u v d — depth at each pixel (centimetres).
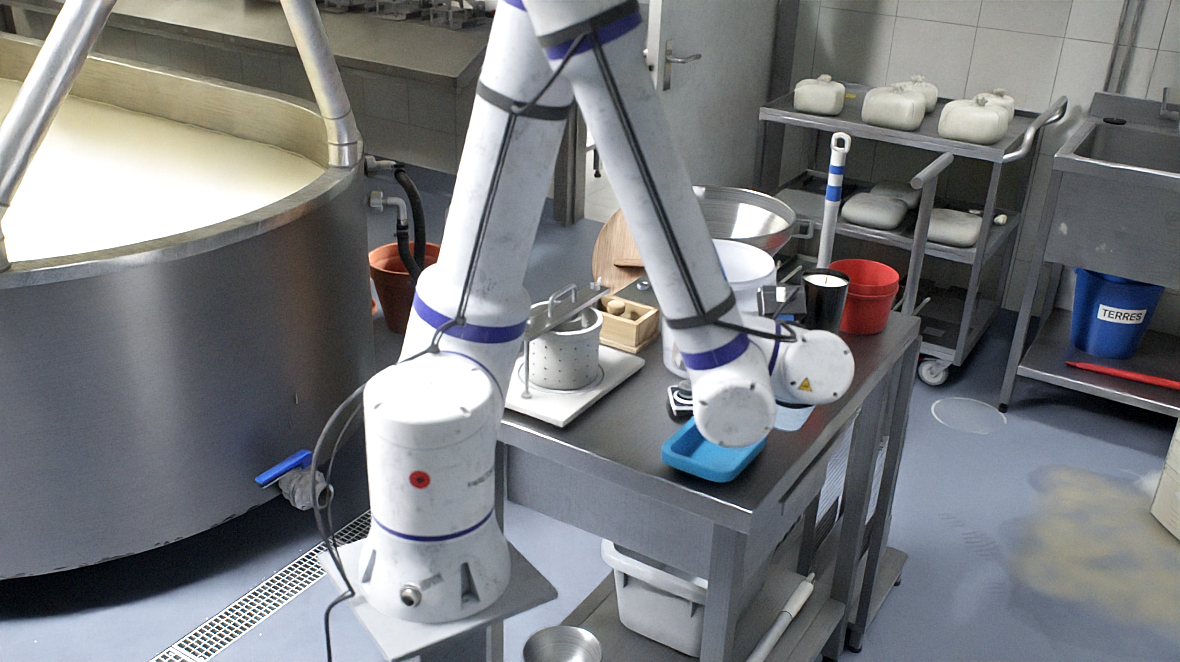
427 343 144.0
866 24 398.3
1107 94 362.8
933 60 390.2
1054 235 331.7
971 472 327.1
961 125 339.0
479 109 133.7
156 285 233.9
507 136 130.9
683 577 245.0
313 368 279.0
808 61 414.9
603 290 184.8
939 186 405.3
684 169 124.1
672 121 362.9
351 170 284.5
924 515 306.0
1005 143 343.7
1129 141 356.9
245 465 266.8
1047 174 383.4
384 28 466.0
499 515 188.7
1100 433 351.1
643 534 174.2
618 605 229.5
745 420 131.3
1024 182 381.7
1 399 227.4
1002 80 380.2
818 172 420.4
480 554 137.7
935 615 267.7
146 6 526.0
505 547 144.1
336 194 274.9
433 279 144.1
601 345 197.6
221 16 503.8
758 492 156.8
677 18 347.0
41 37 667.1
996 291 400.9
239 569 273.5
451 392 131.6
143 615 257.0
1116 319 351.7
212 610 259.5
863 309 202.8
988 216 339.2
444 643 134.4
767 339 144.7
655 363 192.0
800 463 166.6
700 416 131.5
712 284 127.5
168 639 250.1
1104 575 284.6
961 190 401.5
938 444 341.1
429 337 143.8
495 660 201.6
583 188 508.3
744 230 220.8
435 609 135.5
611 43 113.9
